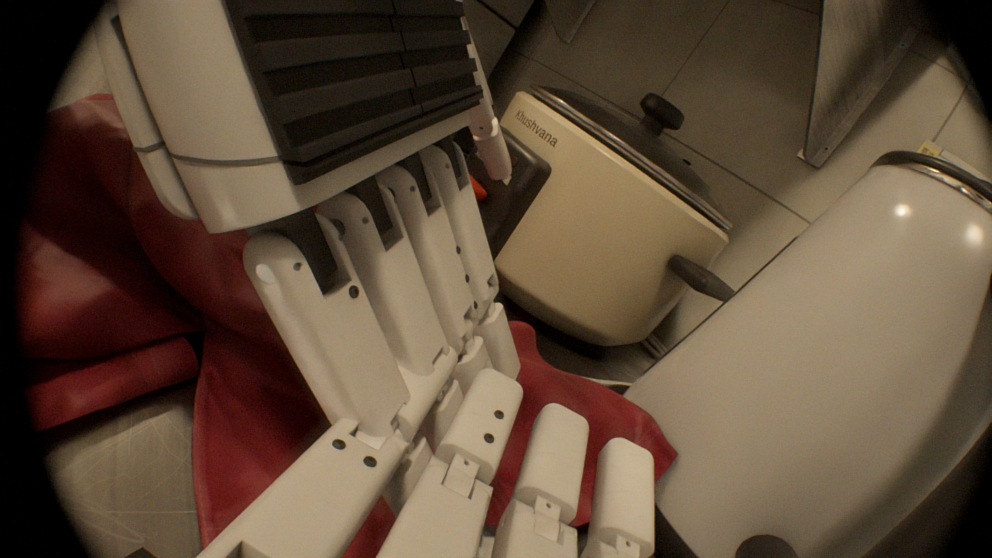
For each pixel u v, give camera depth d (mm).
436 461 89
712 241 316
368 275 91
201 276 133
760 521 162
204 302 135
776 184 442
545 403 179
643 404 219
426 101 92
